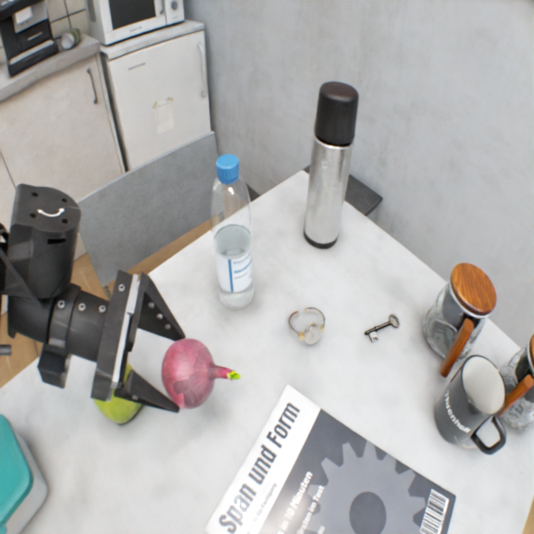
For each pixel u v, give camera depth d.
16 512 0.292
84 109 1.243
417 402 0.444
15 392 0.416
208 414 0.431
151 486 0.365
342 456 0.396
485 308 0.399
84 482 0.355
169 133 1.622
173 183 0.771
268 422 0.424
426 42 0.760
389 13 0.803
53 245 0.217
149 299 0.325
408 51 0.816
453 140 0.826
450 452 0.395
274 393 0.455
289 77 1.235
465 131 0.784
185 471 0.381
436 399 0.446
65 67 1.086
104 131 1.370
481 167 0.787
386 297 0.566
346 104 0.451
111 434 0.401
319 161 0.521
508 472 0.365
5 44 0.953
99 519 0.330
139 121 1.455
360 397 0.452
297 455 0.397
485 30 0.616
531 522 0.840
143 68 1.334
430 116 0.854
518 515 0.323
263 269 0.598
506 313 0.882
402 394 0.453
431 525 0.334
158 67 1.388
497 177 0.758
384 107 0.967
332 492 0.368
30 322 0.240
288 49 1.170
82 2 1.373
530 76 0.573
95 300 0.284
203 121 1.751
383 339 0.512
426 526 0.334
